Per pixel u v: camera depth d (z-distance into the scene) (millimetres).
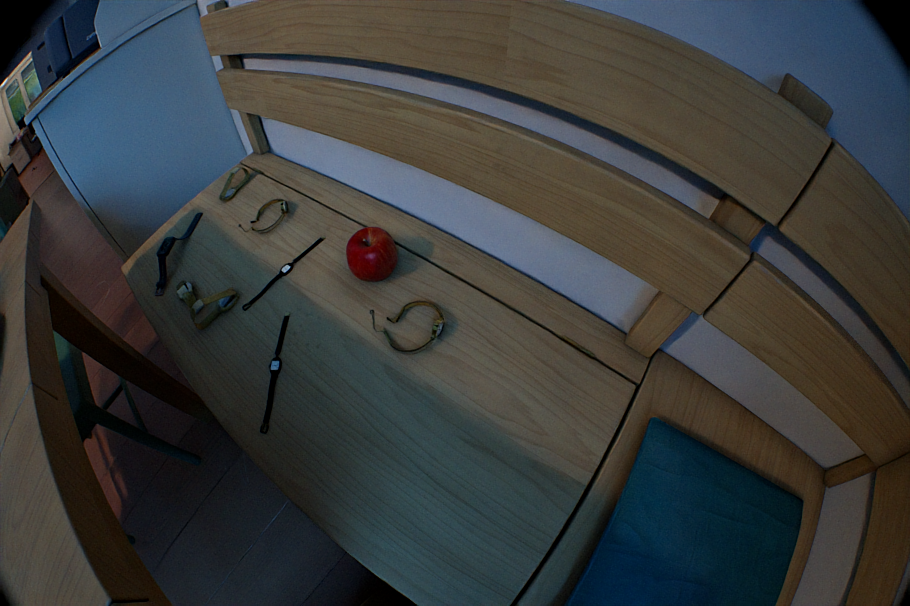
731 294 286
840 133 137
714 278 289
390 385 444
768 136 167
